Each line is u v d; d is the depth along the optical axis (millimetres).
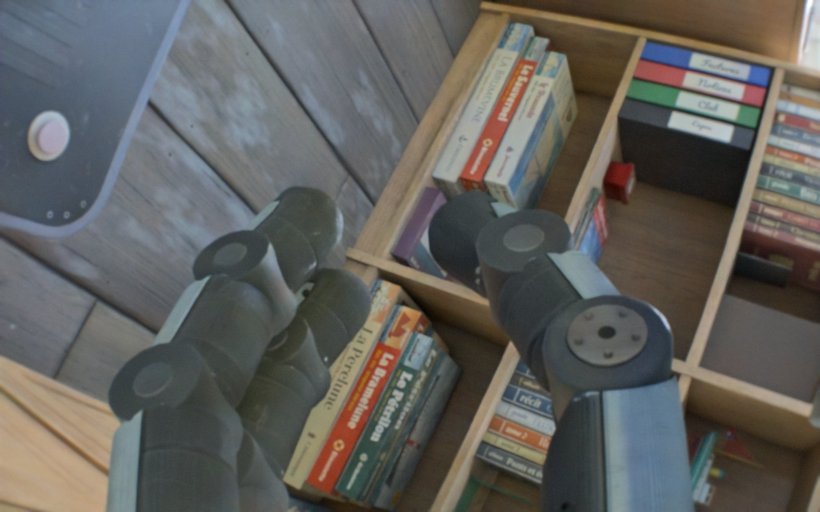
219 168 1256
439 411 1717
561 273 164
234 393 158
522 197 1789
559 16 1808
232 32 1178
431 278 1595
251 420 176
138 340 1199
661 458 122
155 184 1136
